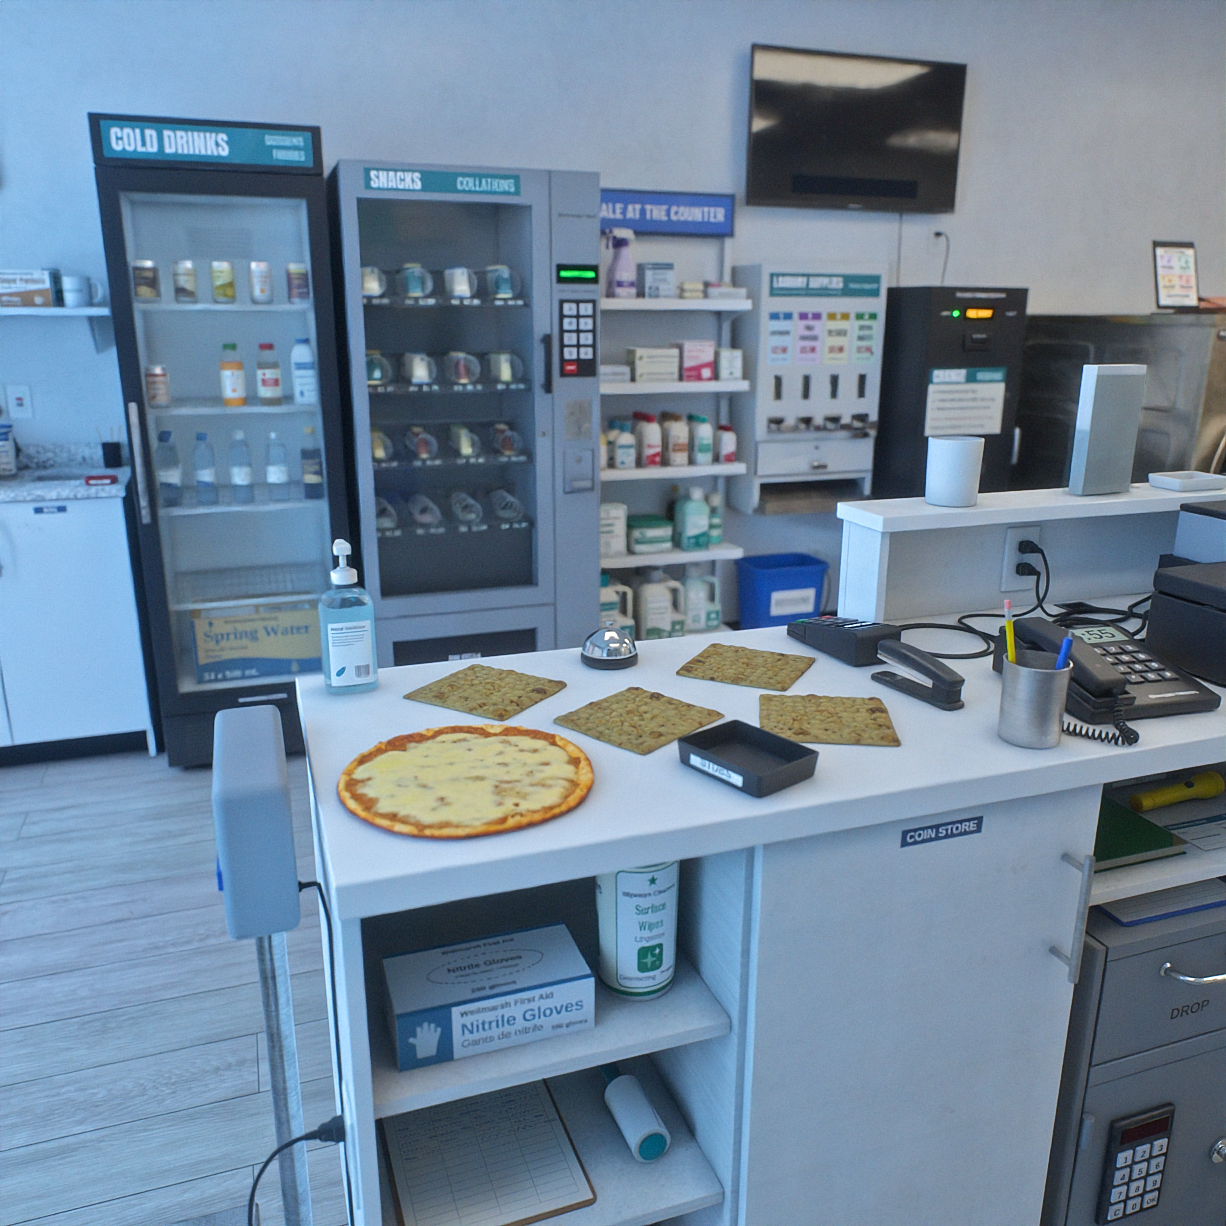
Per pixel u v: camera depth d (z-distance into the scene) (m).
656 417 4.231
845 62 4.055
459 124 3.720
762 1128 1.207
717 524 4.263
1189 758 1.270
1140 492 1.801
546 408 3.341
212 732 3.297
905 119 4.201
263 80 3.480
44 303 3.275
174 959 2.366
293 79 3.508
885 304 4.202
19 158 3.308
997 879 1.230
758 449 4.178
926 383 4.084
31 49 3.246
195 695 3.246
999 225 4.569
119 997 2.234
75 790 3.196
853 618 1.689
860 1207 1.298
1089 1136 1.433
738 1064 1.192
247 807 1.060
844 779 1.152
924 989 1.237
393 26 3.568
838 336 4.166
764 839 1.084
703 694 1.407
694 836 1.053
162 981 2.288
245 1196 1.734
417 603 3.365
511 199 3.137
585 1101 1.395
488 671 1.474
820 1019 1.193
